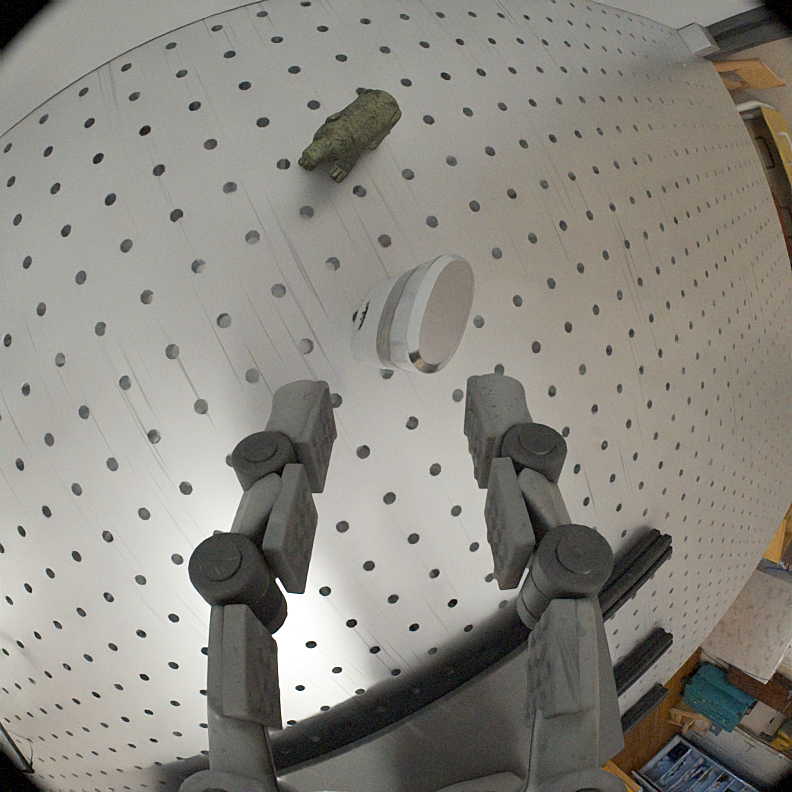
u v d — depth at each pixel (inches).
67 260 4.76
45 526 5.02
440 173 6.80
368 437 6.98
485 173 7.10
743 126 11.58
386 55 6.06
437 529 7.67
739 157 11.13
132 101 4.59
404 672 7.93
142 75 4.51
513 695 7.88
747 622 42.83
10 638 4.51
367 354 5.67
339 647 7.30
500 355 7.65
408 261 6.82
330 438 3.90
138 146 4.88
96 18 2.71
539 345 7.99
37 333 4.71
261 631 2.06
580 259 8.09
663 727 92.28
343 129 4.76
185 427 5.91
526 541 2.34
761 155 27.29
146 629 5.88
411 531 7.48
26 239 4.32
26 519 4.84
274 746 7.08
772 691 49.97
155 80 4.65
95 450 5.36
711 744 87.15
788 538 42.69
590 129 7.90
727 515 12.55
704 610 13.55
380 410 6.99
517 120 7.19
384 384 6.96
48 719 4.73
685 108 9.45
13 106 3.03
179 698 6.18
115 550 5.60
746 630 42.28
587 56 7.70
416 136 6.54
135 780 5.68
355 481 6.99
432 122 6.68
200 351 5.86
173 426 5.84
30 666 4.70
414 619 7.79
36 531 4.94
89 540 5.40
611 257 8.42
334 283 6.45
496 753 8.27
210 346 5.91
